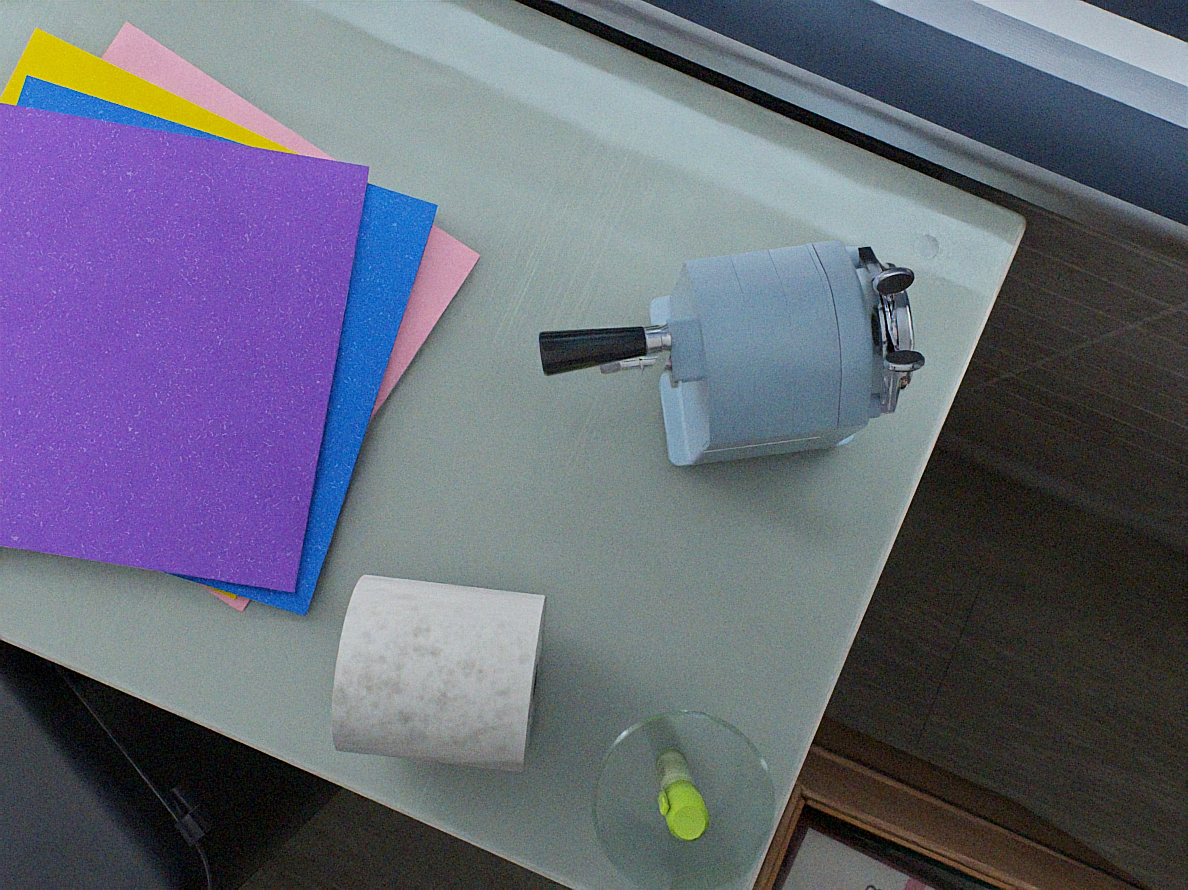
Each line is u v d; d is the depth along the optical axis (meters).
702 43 0.490
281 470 0.604
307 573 0.604
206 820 0.815
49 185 0.613
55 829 0.772
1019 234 0.629
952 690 1.450
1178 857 1.438
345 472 0.608
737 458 0.606
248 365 0.608
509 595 0.565
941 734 1.447
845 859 0.910
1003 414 1.201
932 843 0.782
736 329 0.494
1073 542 1.461
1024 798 1.442
